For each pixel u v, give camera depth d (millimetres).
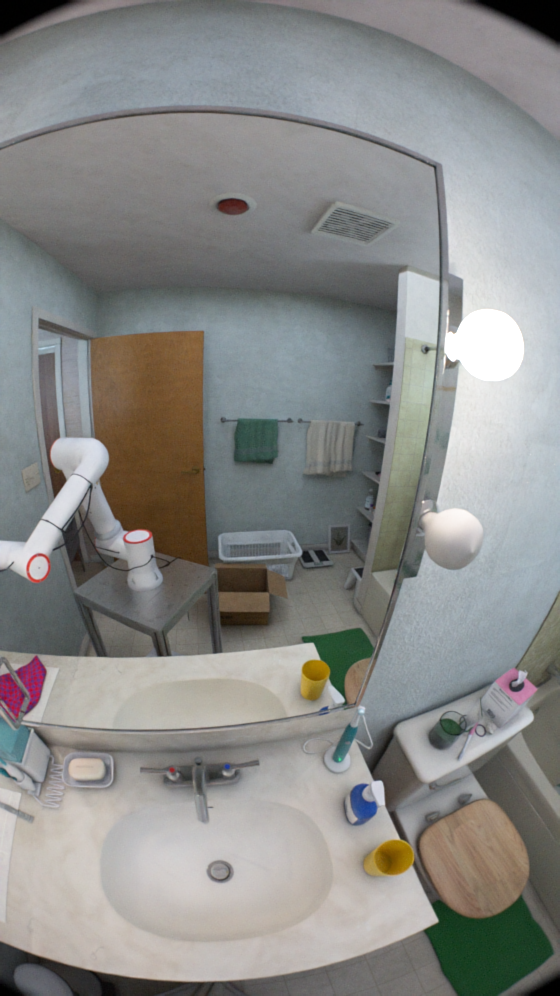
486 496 483
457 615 600
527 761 750
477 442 435
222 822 493
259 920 265
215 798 474
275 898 327
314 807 462
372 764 896
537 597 691
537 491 517
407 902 235
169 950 143
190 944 165
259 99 174
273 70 143
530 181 247
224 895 331
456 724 644
